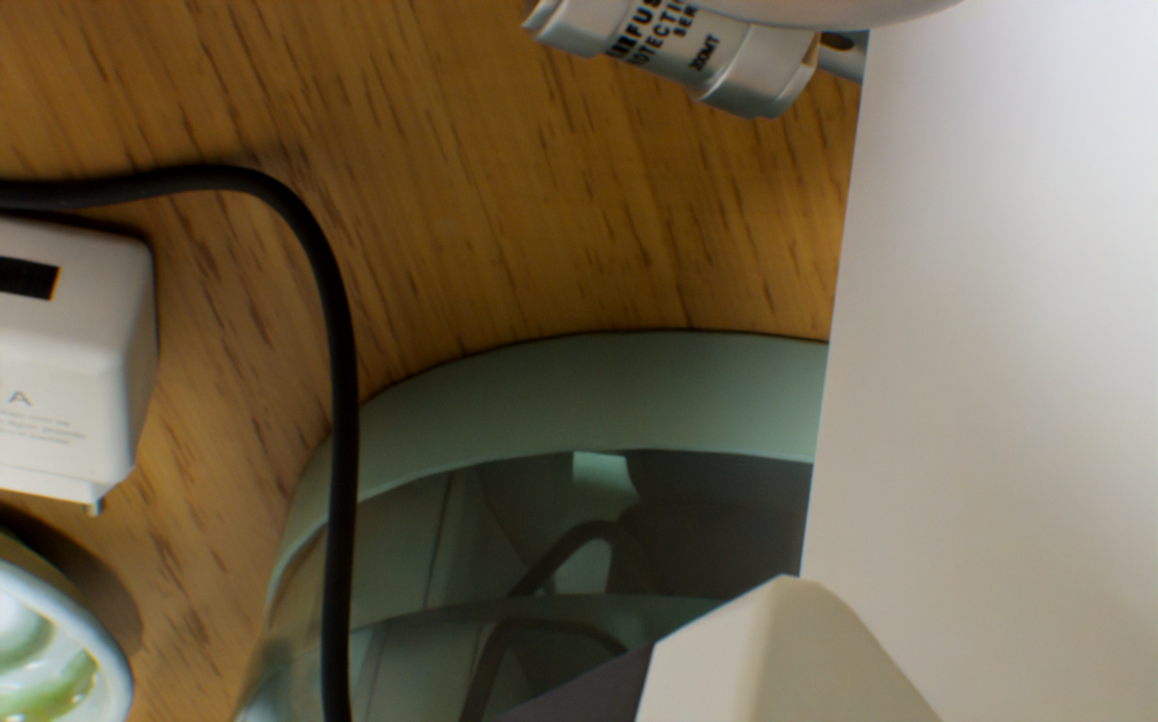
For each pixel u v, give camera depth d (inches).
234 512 20.88
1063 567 8.34
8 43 16.54
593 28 13.79
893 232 9.43
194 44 16.29
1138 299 8.79
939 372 8.91
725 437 17.42
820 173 16.43
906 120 9.66
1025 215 9.06
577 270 17.62
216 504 20.82
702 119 16.17
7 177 17.69
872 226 9.59
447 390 18.48
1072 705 8.11
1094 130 9.14
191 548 21.45
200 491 20.69
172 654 23.04
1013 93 9.35
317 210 17.49
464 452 18.03
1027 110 9.28
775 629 3.84
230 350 19.00
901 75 9.83
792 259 17.18
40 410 17.77
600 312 17.97
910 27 9.91
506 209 17.19
